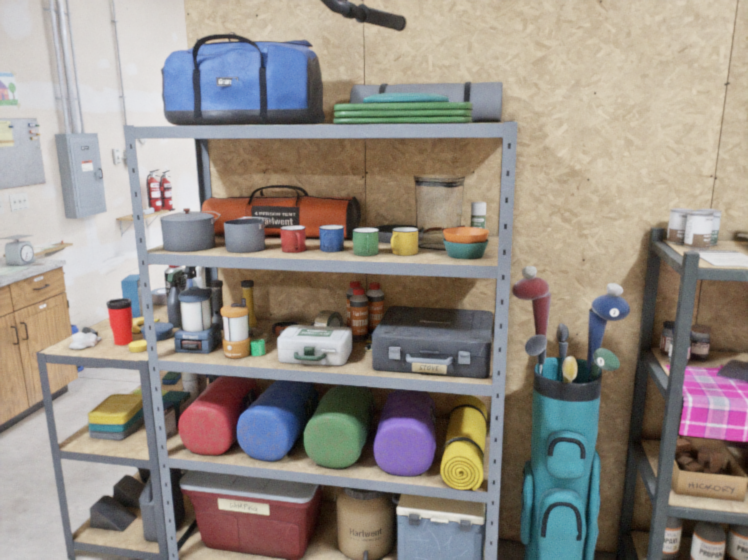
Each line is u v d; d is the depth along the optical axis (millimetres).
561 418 2071
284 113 1962
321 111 2085
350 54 2257
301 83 1957
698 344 2114
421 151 2291
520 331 2383
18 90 4161
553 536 2133
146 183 5527
